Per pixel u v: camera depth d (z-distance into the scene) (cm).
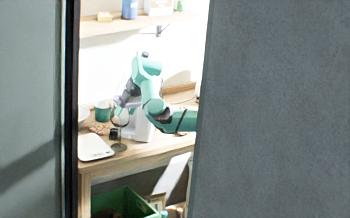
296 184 150.1
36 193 267.2
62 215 282.9
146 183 379.9
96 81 332.9
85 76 328.0
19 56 238.5
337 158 137.9
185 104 350.7
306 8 137.1
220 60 164.7
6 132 248.3
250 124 159.8
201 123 176.8
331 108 136.7
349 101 132.2
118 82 340.8
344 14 128.7
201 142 178.3
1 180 255.6
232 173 169.5
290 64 144.4
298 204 150.8
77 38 253.6
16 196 262.5
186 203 369.6
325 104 137.9
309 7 136.3
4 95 241.6
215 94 169.1
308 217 148.7
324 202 143.5
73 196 282.2
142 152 303.9
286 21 142.8
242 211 169.0
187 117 258.3
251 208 165.7
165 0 318.9
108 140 310.7
